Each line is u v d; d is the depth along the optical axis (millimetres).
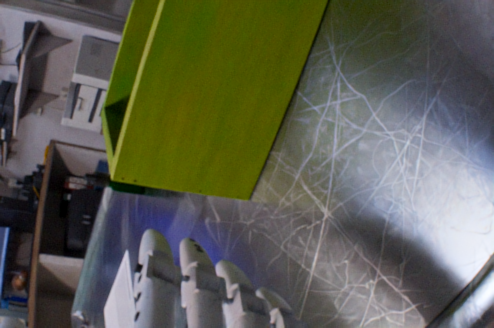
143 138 229
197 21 208
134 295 121
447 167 135
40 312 2160
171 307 111
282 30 227
